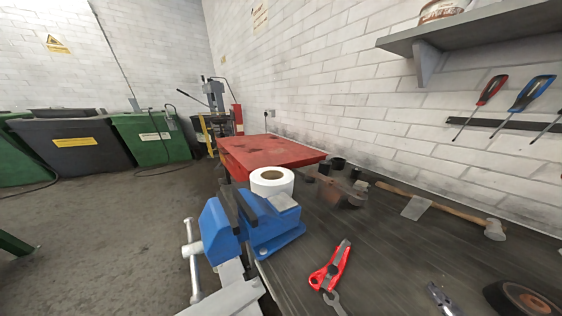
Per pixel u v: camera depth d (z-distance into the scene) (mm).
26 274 909
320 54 866
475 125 473
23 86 1878
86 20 1873
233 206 490
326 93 909
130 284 874
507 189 465
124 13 1988
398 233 404
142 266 969
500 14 285
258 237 326
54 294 821
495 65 421
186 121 2961
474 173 511
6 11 1609
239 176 936
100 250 1063
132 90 2376
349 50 729
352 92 776
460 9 365
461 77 475
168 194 1705
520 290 256
